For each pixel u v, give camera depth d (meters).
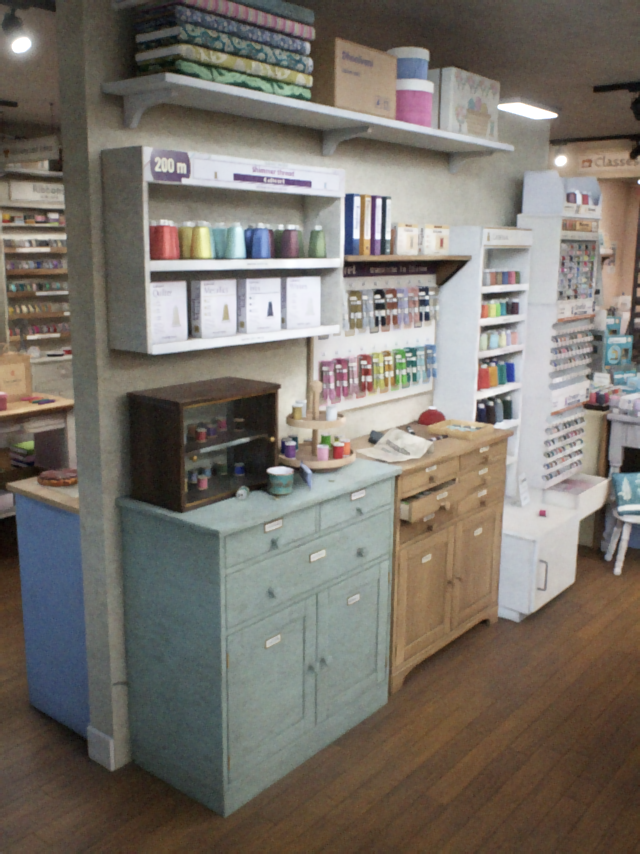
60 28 2.232
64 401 4.491
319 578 2.593
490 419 3.848
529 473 4.181
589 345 4.341
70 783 2.547
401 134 3.032
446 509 3.035
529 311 4.049
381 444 3.158
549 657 3.369
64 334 6.864
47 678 2.871
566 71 4.278
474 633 3.574
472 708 2.991
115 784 2.546
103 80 2.240
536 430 4.121
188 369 2.622
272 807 2.450
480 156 3.520
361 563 2.763
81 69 2.202
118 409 2.433
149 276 2.235
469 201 3.798
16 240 6.549
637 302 5.981
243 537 2.295
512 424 3.974
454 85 3.173
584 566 4.339
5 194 6.437
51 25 3.473
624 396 4.391
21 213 6.550
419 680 3.182
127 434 2.471
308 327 2.868
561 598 3.939
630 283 11.468
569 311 4.060
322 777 2.592
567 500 4.108
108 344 2.374
